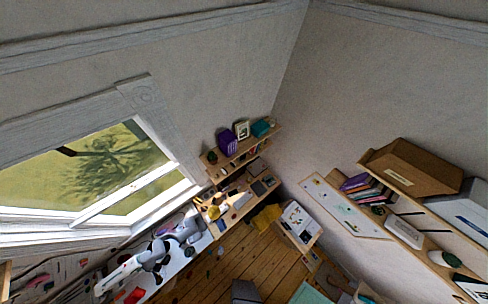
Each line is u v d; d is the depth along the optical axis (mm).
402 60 557
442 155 608
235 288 1572
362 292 1361
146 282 1303
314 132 1076
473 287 665
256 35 633
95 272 1261
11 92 325
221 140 958
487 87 450
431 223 777
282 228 1709
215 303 1744
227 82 727
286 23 693
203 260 1986
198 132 873
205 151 1101
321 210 1557
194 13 426
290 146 1395
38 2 270
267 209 1608
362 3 551
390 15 518
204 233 1521
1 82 307
